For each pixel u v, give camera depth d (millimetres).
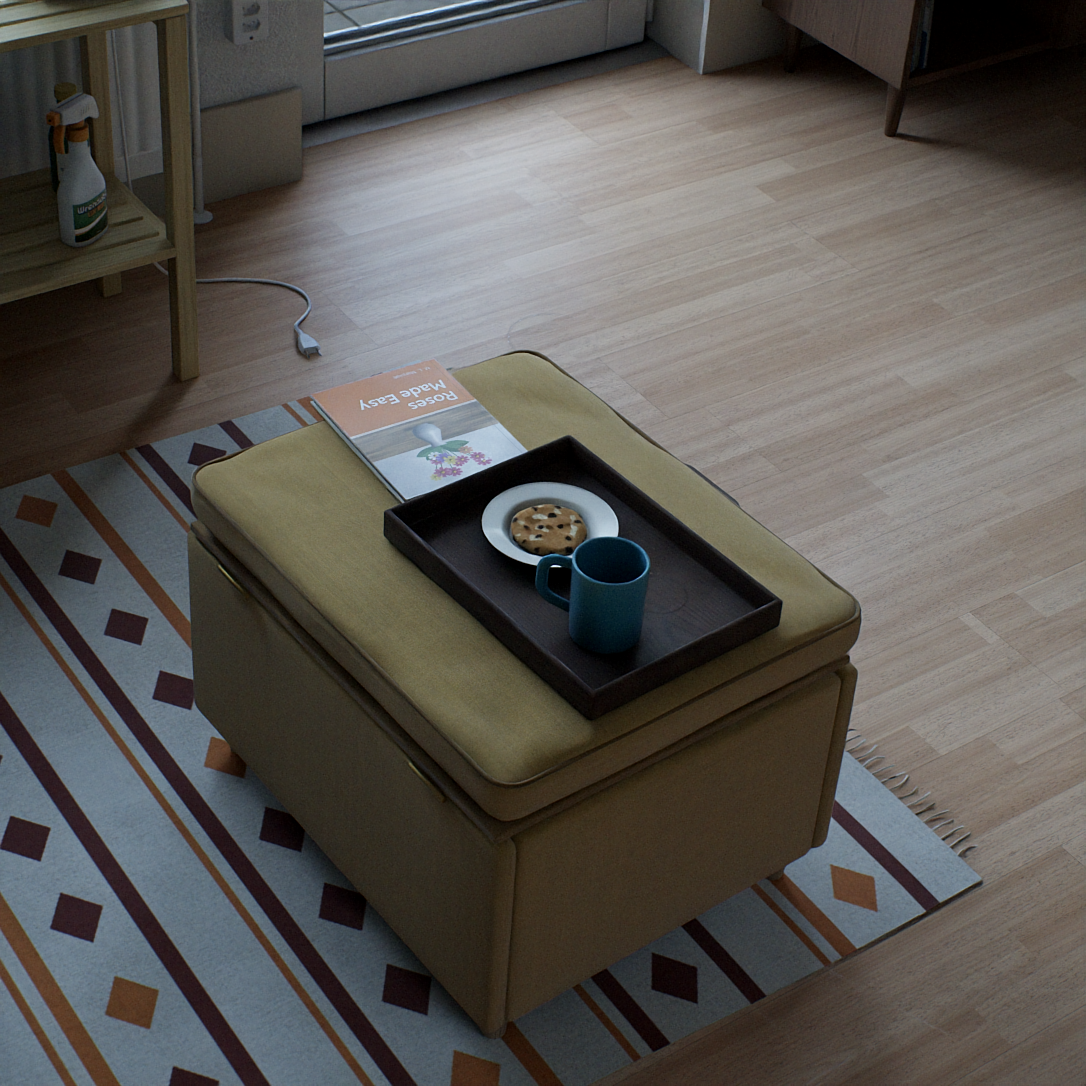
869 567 3102
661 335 3558
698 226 3854
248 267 3642
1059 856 2667
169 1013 2379
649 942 2421
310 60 3959
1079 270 3819
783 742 2382
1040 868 2649
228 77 3710
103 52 3300
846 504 3220
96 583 2953
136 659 2836
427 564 2327
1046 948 2546
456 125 4099
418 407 2566
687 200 3927
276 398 3341
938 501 3241
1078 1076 2399
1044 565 3133
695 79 4324
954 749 2809
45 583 2946
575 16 4272
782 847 2501
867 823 2684
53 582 2949
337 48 4009
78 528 3046
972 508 3232
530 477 2480
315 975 2435
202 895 2518
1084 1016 2467
